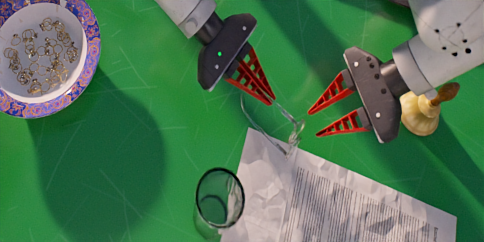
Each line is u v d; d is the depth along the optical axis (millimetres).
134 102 1081
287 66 1134
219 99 1095
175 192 1018
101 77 1097
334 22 1182
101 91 1086
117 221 992
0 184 1005
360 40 1169
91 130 1054
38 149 1033
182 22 900
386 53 1161
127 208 1002
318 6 1196
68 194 1005
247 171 1042
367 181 1051
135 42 1133
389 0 1186
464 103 1129
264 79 947
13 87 1061
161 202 1009
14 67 1078
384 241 1011
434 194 1051
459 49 751
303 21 1178
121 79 1098
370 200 1037
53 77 1080
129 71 1106
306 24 1176
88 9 1090
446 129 1104
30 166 1020
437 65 819
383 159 1070
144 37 1138
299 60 1141
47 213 990
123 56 1118
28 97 1052
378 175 1057
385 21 1192
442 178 1064
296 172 1048
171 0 890
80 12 1090
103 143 1045
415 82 837
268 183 1036
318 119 1093
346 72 925
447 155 1083
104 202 1003
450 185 1060
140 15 1158
